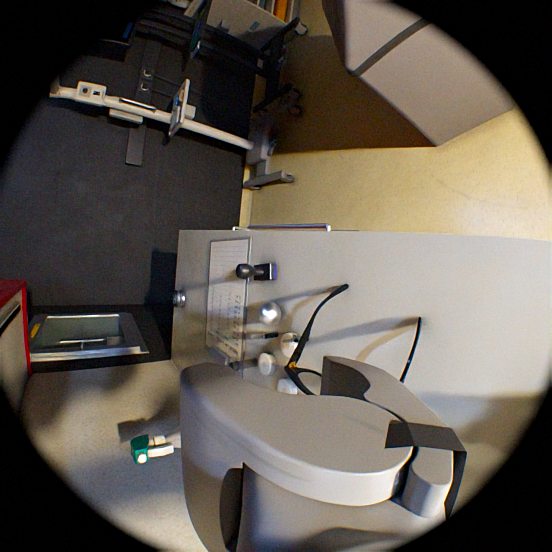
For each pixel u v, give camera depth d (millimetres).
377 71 672
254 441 72
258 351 524
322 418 85
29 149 1329
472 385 223
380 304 309
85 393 737
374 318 315
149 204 1837
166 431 646
